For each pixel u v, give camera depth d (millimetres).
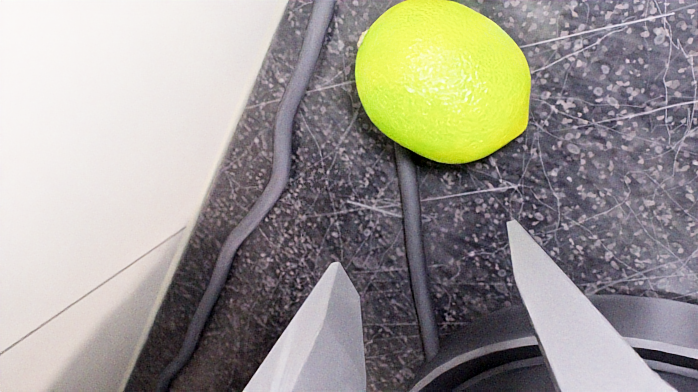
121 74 148
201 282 272
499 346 184
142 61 151
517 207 186
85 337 246
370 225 215
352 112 198
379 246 217
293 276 244
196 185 237
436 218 201
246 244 248
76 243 186
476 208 193
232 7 171
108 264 217
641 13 149
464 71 140
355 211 215
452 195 195
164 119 180
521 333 182
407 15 145
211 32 170
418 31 141
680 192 164
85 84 139
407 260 214
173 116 184
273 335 266
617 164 168
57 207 163
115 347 289
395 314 228
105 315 249
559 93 166
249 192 234
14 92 121
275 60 202
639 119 160
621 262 179
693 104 153
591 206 176
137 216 210
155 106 171
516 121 151
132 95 158
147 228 225
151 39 149
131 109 162
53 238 172
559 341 75
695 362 161
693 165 159
